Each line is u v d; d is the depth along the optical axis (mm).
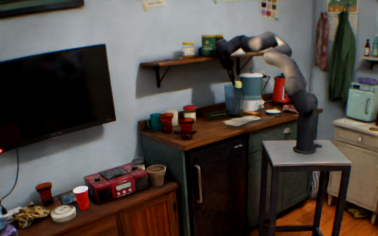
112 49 1804
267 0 2307
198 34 2097
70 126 1738
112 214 1772
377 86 2309
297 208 2911
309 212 2843
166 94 2150
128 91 1980
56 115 1666
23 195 1836
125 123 2059
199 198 2039
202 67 2229
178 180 1978
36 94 1556
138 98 2041
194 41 2103
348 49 2440
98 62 1681
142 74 1987
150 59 1975
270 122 2139
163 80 2093
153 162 2135
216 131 1991
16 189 1796
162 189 1911
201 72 2242
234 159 2091
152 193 1875
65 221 1665
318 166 1673
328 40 2670
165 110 2197
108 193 1790
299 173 2646
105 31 1732
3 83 1435
